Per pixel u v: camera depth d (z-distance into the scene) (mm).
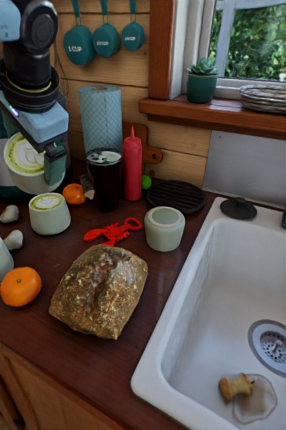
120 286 411
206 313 671
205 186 812
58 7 755
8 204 735
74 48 735
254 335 630
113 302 395
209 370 562
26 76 284
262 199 751
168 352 434
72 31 705
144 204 745
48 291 493
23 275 461
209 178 793
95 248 479
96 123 663
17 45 265
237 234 681
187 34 713
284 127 598
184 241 614
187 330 580
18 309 461
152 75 707
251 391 507
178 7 626
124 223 669
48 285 505
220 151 738
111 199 687
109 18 704
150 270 538
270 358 588
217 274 755
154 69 697
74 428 626
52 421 700
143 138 807
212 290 729
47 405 645
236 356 587
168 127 777
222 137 717
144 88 756
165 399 342
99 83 814
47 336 421
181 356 555
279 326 652
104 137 682
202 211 719
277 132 640
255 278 713
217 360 579
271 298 704
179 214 586
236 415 500
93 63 788
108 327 388
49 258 564
